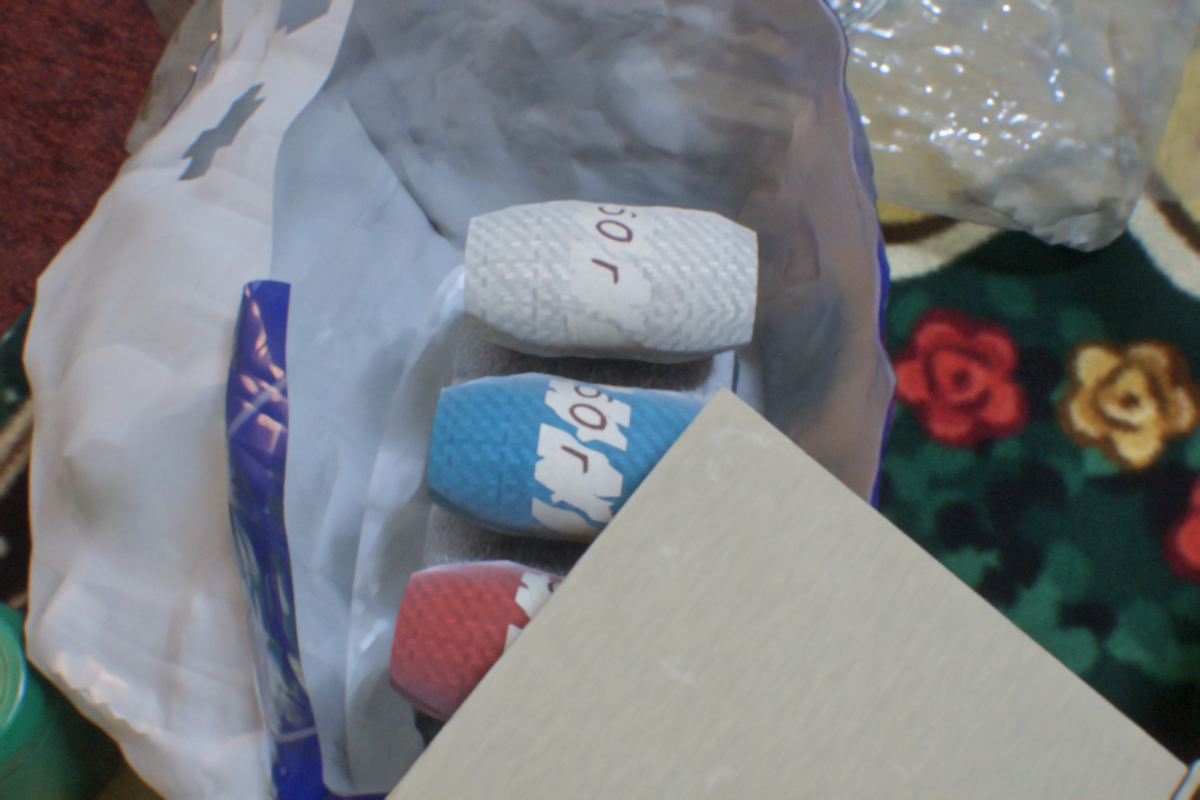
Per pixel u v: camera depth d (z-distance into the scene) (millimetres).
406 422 667
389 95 617
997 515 653
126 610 500
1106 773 479
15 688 515
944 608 483
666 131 616
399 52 600
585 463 523
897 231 699
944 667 479
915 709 475
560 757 456
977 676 480
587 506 526
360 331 656
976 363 677
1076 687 484
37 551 524
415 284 678
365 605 639
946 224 700
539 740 456
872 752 470
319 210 629
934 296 688
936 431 666
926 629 481
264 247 465
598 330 554
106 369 480
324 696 615
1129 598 641
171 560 492
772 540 480
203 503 482
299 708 455
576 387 540
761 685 469
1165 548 648
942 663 479
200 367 464
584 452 523
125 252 489
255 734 487
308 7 572
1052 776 476
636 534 474
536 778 453
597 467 523
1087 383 674
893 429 667
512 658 460
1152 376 675
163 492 483
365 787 614
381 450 662
